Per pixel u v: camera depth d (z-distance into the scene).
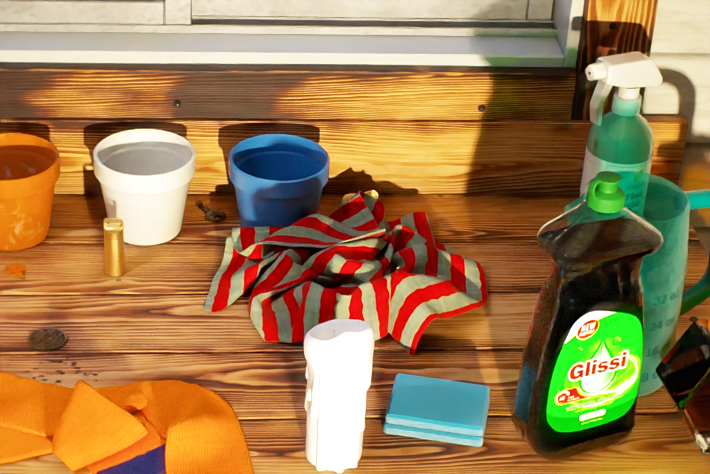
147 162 1.802
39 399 1.516
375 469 1.468
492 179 1.892
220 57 1.811
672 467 1.492
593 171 1.765
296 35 1.857
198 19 1.866
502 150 1.873
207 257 1.752
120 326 1.636
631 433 1.531
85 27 1.832
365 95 1.830
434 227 1.830
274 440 1.496
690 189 1.954
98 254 1.745
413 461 1.480
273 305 1.668
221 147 1.839
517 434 1.522
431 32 1.873
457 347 1.636
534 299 1.716
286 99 1.823
